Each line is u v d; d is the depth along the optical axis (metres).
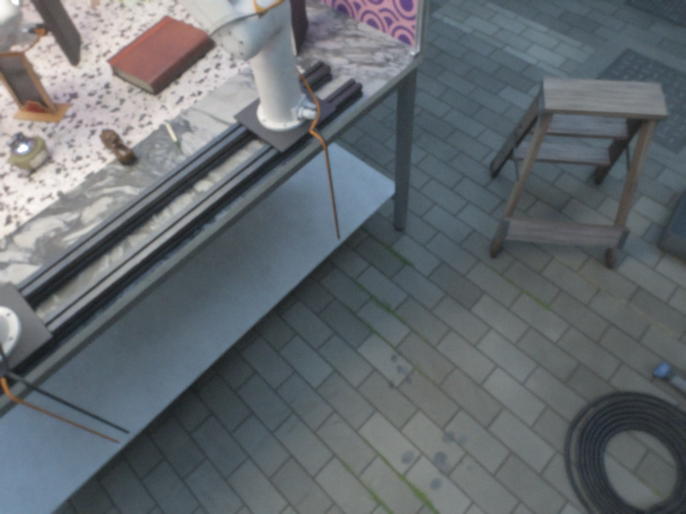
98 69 1.394
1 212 1.144
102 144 1.235
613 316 1.766
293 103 1.112
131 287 1.012
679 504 1.439
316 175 1.911
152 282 1.044
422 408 1.651
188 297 1.674
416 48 1.309
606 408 1.598
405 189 1.800
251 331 1.843
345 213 1.806
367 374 1.725
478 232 1.992
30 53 1.460
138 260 0.997
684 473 1.490
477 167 2.166
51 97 1.346
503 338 1.755
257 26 0.885
